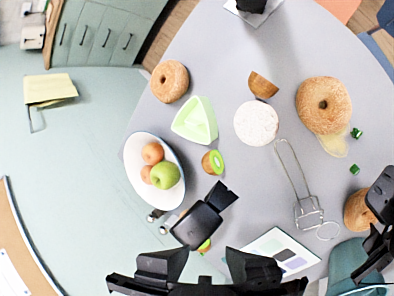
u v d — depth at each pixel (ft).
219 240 1.441
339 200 0.757
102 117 2.298
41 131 1.450
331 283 0.557
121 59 3.463
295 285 0.265
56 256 0.859
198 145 1.228
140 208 1.785
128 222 1.579
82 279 0.877
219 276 1.678
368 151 0.585
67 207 1.236
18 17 1.146
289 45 0.685
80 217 1.271
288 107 0.815
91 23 2.040
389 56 1.107
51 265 0.767
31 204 0.962
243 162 1.076
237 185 1.154
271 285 0.270
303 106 0.667
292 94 0.779
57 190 1.257
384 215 0.208
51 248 0.872
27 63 1.704
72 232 1.118
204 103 0.985
